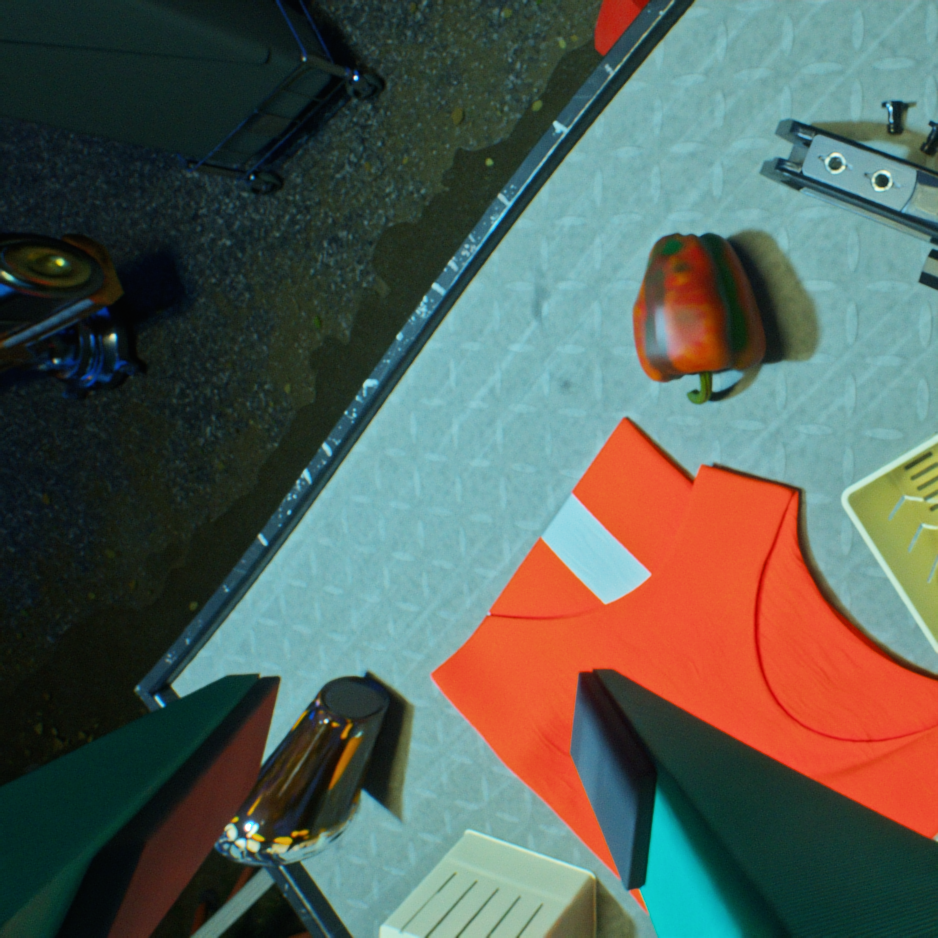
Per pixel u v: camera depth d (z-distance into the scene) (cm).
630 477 46.2
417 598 53.5
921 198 33.4
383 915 58.8
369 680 55.5
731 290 39.0
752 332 39.1
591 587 48.1
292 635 58.1
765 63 41.4
